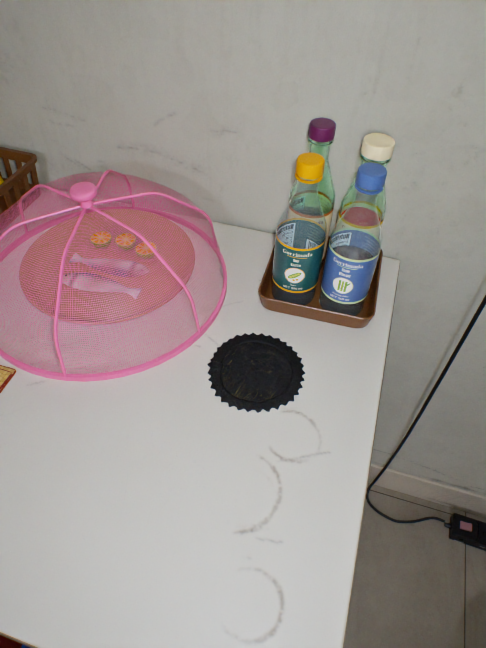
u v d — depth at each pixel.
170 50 0.640
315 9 0.556
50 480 0.507
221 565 0.455
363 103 0.613
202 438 0.542
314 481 0.511
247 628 0.422
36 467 0.516
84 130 0.770
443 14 0.524
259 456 0.529
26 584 0.442
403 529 1.195
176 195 0.749
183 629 0.421
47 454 0.526
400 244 0.742
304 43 0.585
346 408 0.571
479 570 1.136
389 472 1.203
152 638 0.416
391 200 0.695
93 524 0.478
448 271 0.750
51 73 0.716
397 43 0.556
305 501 0.497
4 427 0.547
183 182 0.783
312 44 0.583
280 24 0.578
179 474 0.514
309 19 0.565
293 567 0.455
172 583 0.444
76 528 0.475
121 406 0.568
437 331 0.843
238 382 0.591
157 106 0.702
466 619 1.069
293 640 0.417
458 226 0.692
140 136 0.746
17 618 0.424
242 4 0.575
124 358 0.582
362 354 0.624
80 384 0.587
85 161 0.813
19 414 0.559
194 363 0.611
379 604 1.086
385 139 0.569
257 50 0.607
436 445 1.078
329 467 0.522
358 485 0.509
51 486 0.503
